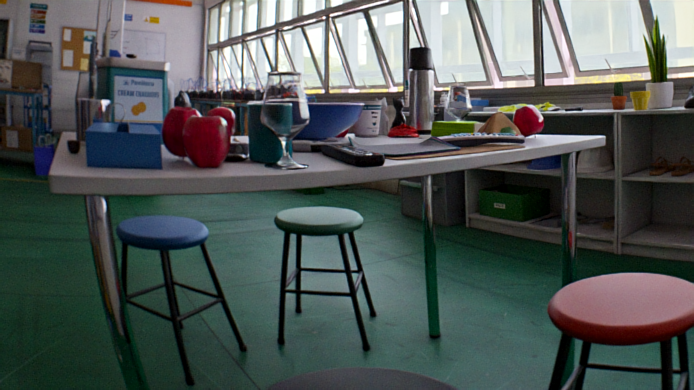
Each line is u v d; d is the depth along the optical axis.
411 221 3.346
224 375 1.078
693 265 2.120
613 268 2.226
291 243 2.619
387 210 3.684
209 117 0.655
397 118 1.558
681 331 0.727
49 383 0.667
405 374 0.591
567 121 3.185
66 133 0.853
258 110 0.755
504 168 3.037
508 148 1.034
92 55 3.911
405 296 1.937
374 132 1.400
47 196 2.563
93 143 0.518
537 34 3.525
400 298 1.911
